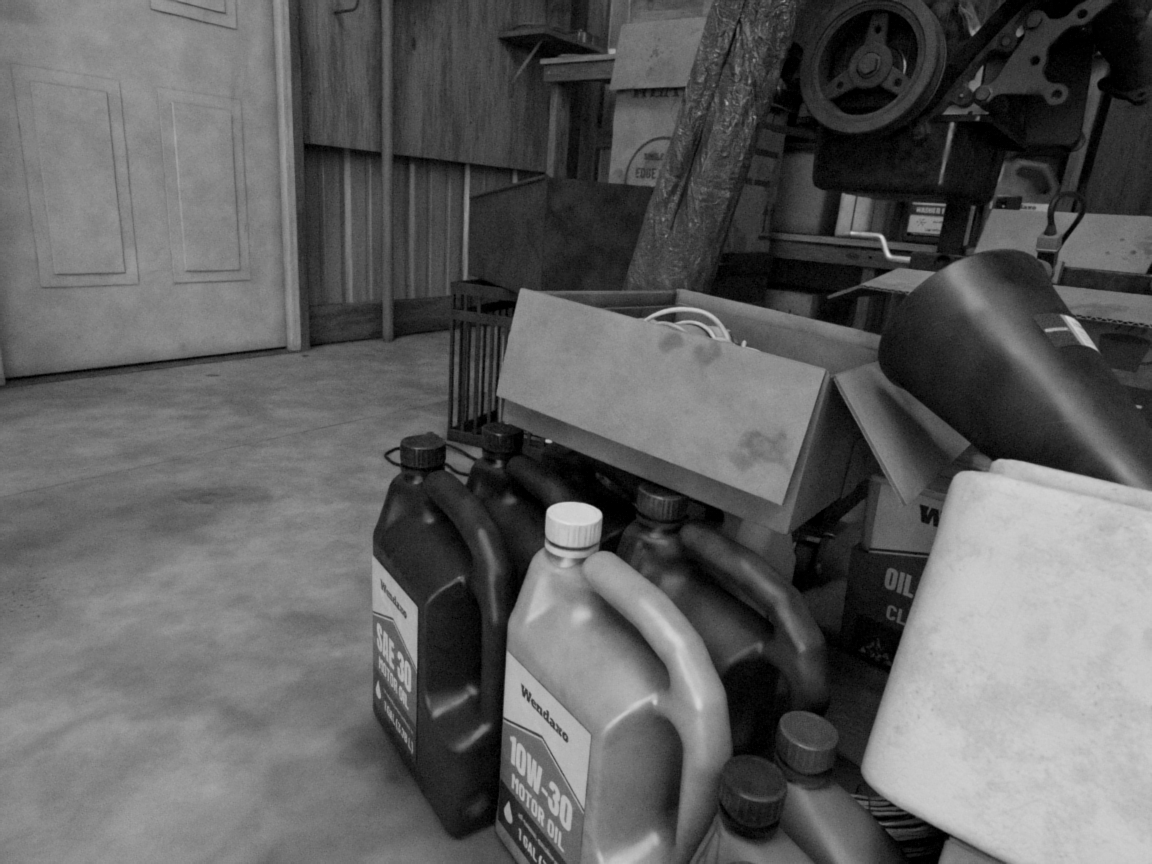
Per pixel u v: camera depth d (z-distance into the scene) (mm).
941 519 424
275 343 2564
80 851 633
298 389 2113
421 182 2960
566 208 1374
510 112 3180
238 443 1643
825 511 1115
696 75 911
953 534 408
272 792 709
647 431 638
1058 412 473
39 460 1467
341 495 1406
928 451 638
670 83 1992
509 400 752
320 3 2401
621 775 525
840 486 692
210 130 2224
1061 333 500
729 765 459
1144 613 350
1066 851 346
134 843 644
